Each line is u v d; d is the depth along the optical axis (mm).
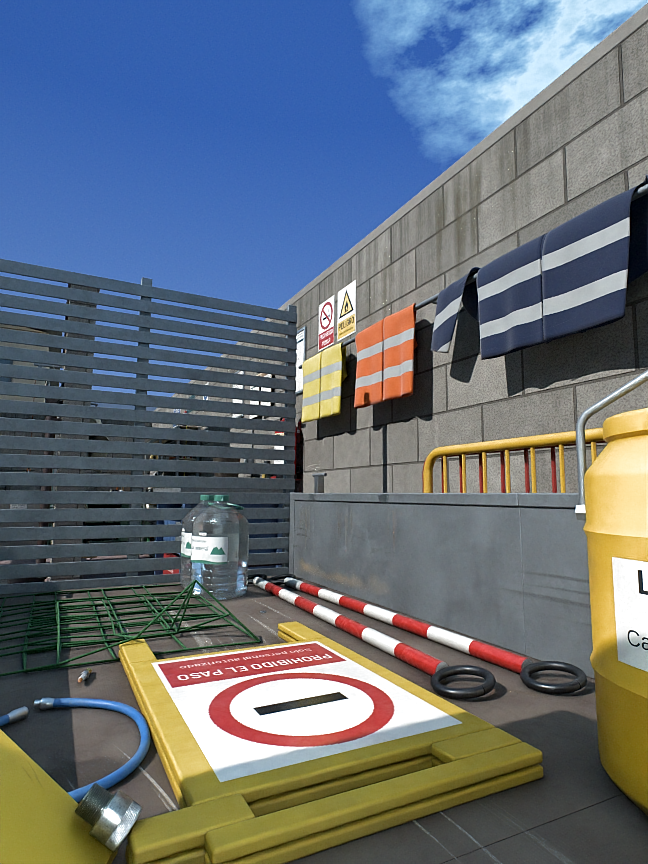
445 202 2276
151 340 2059
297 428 3530
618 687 572
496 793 595
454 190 2227
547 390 1739
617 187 1564
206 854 471
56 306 1917
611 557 591
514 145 1940
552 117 1794
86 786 580
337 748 630
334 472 3025
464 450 1641
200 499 1927
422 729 683
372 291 2772
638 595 553
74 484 1884
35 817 455
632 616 559
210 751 621
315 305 3395
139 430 2004
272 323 2304
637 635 552
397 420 2495
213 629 1302
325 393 2946
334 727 687
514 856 493
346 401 2950
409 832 525
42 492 1836
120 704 805
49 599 1663
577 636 1007
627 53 1565
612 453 620
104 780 594
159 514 2007
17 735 730
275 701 771
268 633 1268
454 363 2158
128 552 1943
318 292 3366
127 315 2027
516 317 1707
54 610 1460
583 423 727
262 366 2262
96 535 1900
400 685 842
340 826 511
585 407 1611
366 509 1706
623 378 1509
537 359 1783
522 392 1832
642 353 1464
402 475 2432
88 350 1951
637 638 552
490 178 2040
